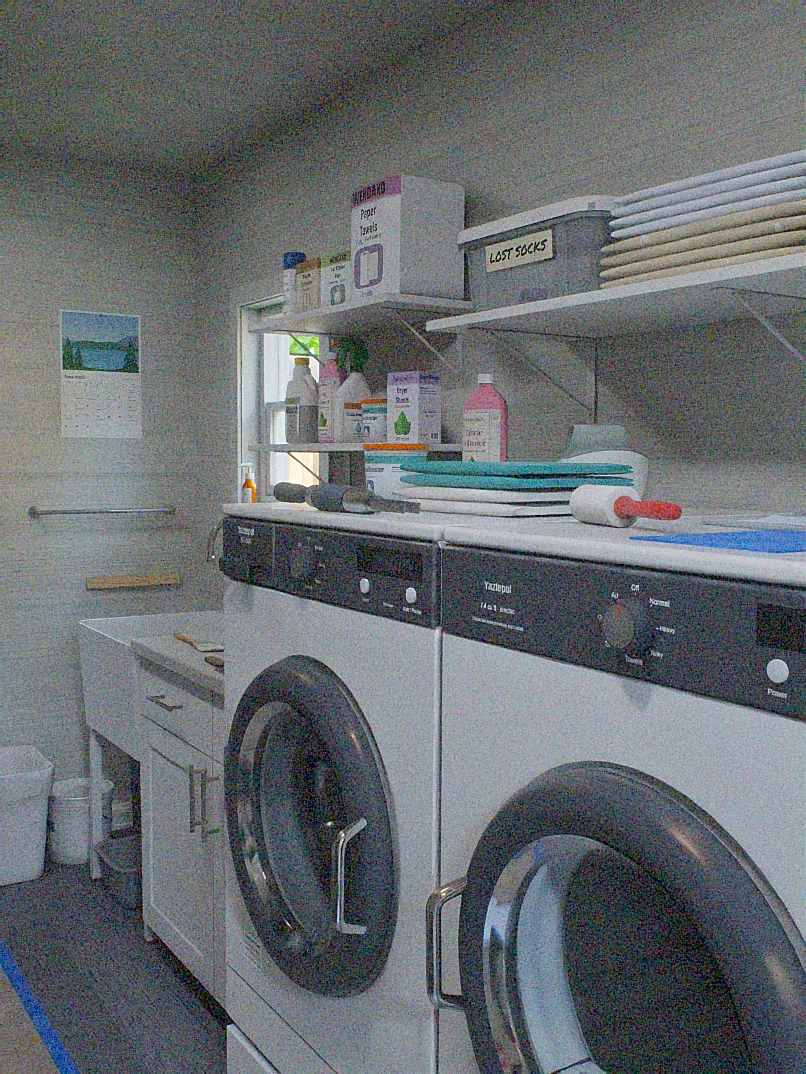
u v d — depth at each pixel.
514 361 2.488
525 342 2.452
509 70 2.467
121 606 4.037
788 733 0.919
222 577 3.985
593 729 1.126
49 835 3.740
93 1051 2.552
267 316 3.747
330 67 2.917
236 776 1.824
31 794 3.519
